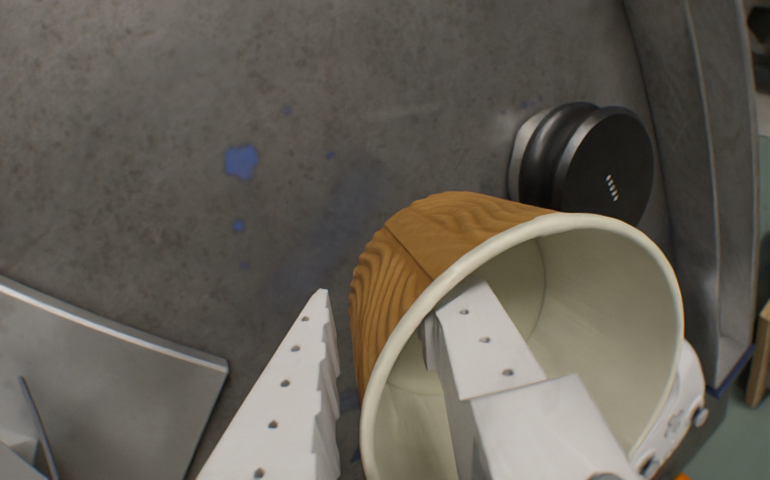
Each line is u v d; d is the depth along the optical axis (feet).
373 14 0.543
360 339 0.379
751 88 0.735
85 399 0.516
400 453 0.407
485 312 0.310
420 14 0.567
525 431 0.184
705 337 1.078
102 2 0.407
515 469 0.169
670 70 0.699
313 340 0.307
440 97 0.622
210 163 0.526
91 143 0.456
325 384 0.297
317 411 0.249
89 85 0.433
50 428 0.504
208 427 0.650
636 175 0.644
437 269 0.302
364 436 0.291
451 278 0.272
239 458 0.221
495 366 0.261
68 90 0.424
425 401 0.528
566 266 0.481
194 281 0.567
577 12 0.665
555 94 0.702
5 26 0.362
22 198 0.436
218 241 0.564
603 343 0.447
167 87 0.474
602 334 0.448
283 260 0.611
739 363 1.178
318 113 0.561
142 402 0.553
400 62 0.581
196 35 0.467
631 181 0.643
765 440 1.673
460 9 0.586
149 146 0.488
